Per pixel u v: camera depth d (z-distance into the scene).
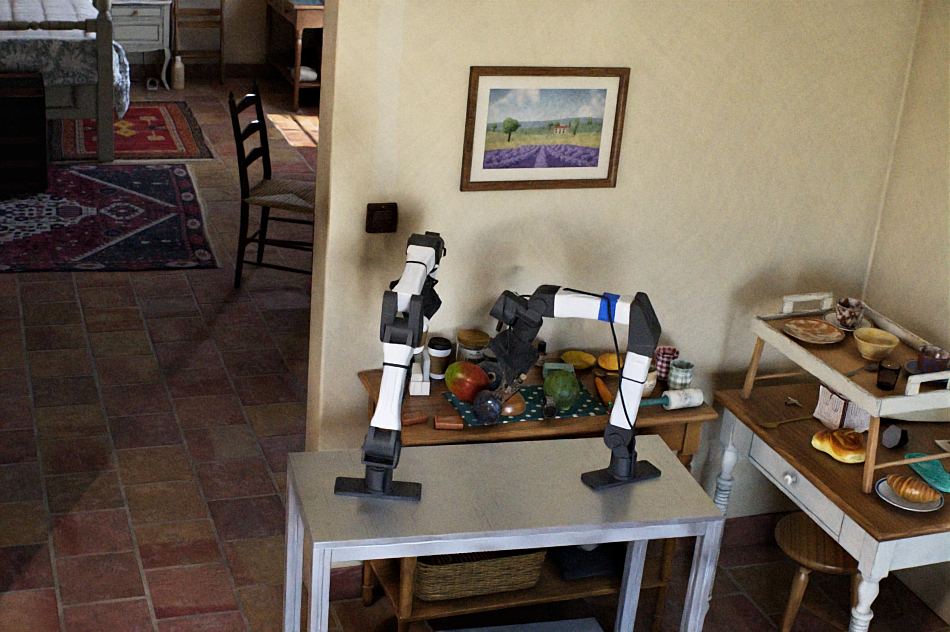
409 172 3.519
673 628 3.967
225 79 10.124
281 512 4.403
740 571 4.289
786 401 3.714
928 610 3.964
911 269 3.977
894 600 4.117
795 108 3.846
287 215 7.239
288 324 5.860
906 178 3.972
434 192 3.566
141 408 5.007
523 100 3.543
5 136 7.042
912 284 3.976
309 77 9.378
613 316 3.073
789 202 3.969
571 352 3.868
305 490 3.059
